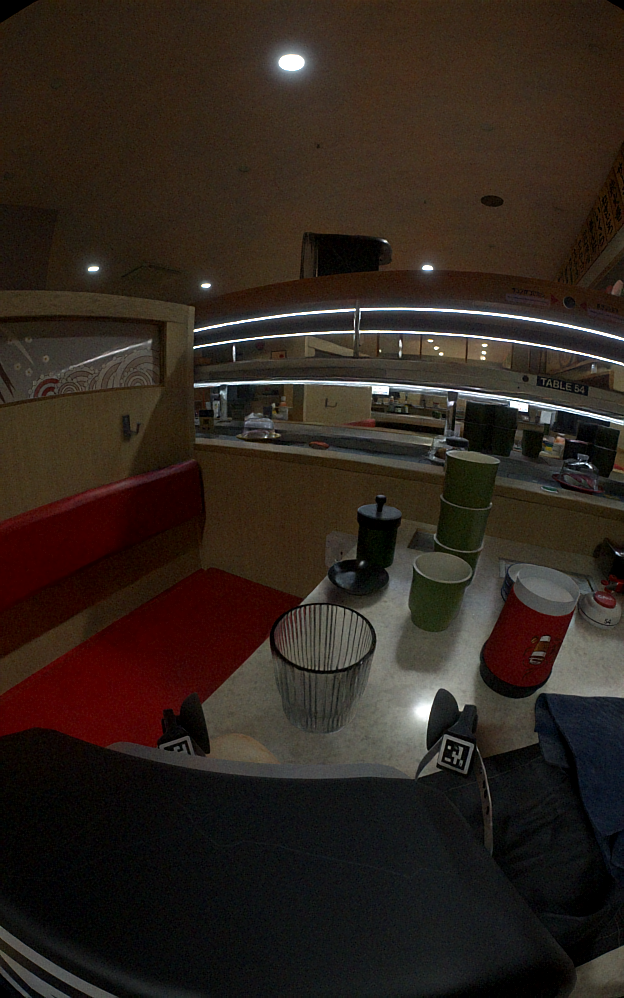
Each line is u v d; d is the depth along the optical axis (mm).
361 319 1173
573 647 327
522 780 181
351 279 707
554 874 87
